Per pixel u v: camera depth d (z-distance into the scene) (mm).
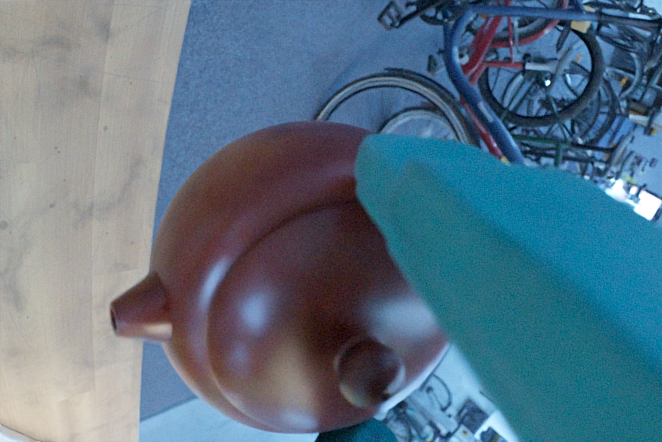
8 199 229
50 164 239
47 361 315
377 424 122
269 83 1262
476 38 1549
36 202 245
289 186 79
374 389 71
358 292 78
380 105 1729
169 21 244
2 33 178
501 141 1147
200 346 83
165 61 258
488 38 1508
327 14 1259
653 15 1492
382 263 80
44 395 330
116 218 297
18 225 243
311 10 1208
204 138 1207
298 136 89
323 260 76
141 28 234
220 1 993
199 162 1243
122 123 261
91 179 266
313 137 88
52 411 346
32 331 290
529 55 1849
